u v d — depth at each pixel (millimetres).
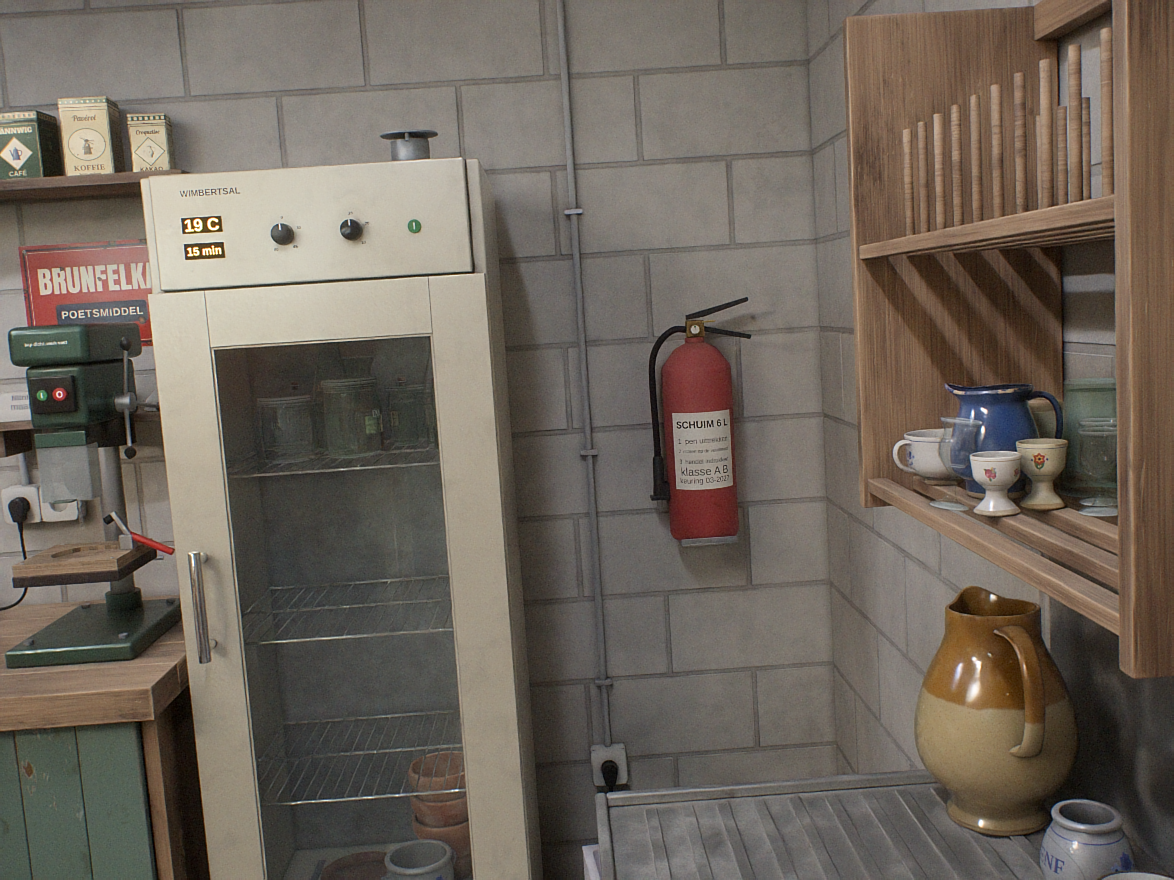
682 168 2602
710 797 1448
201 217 2004
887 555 2209
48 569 2154
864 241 1359
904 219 1358
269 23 2538
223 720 2108
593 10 2557
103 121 2454
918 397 1382
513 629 2141
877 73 1338
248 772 2120
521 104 2575
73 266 2582
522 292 2623
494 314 2219
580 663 2725
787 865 1263
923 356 1377
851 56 1335
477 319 2040
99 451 2371
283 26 2540
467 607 2098
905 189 1298
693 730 2753
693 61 2576
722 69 2582
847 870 1252
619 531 2692
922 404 1384
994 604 1369
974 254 1365
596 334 2639
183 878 2126
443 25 2551
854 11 2185
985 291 1371
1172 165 713
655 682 2736
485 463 2070
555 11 2555
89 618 2354
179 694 2170
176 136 2560
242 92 2553
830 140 2441
